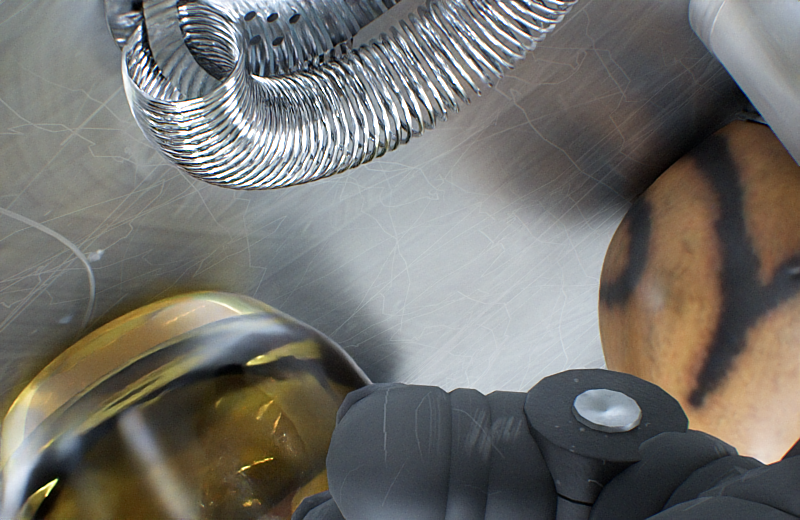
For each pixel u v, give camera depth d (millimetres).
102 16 269
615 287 423
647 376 410
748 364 393
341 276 390
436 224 394
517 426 161
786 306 389
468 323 453
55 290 328
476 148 375
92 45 273
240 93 272
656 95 402
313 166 299
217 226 341
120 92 288
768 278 391
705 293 397
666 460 156
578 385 166
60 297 331
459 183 384
